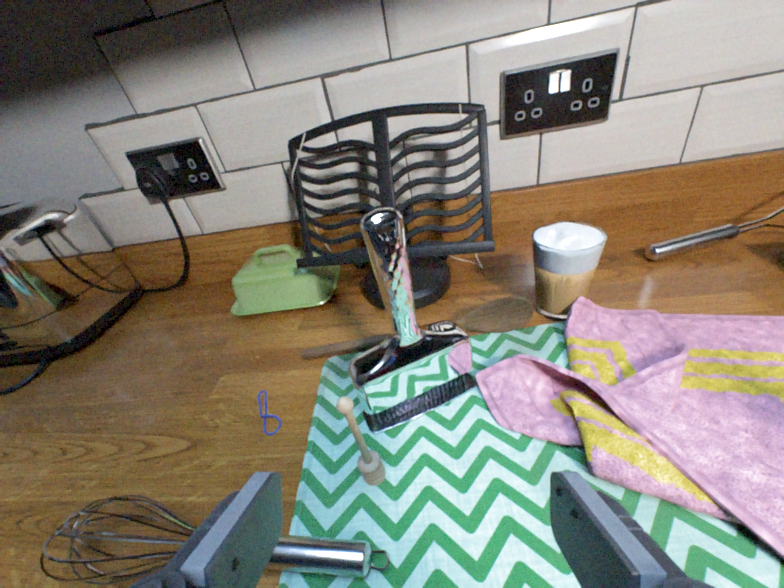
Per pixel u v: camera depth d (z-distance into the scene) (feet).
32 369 1.782
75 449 1.271
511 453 0.954
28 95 1.708
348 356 1.407
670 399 0.935
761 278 1.357
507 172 1.716
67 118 1.760
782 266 1.392
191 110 1.666
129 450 1.221
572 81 1.445
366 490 0.942
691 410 0.953
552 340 1.275
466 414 1.082
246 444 1.151
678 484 0.762
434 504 0.881
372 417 1.107
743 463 0.763
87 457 1.229
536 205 1.779
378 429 1.083
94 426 1.353
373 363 0.964
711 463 0.778
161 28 1.474
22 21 1.524
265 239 2.032
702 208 1.721
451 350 1.009
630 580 0.214
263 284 1.714
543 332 1.318
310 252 1.551
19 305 1.591
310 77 1.547
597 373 1.083
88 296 1.856
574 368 1.116
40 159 1.905
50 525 1.037
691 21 1.323
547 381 1.086
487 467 0.934
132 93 1.637
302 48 1.475
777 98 1.448
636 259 1.614
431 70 1.486
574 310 1.256
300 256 1.776
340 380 1.304
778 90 1.431
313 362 1.429
